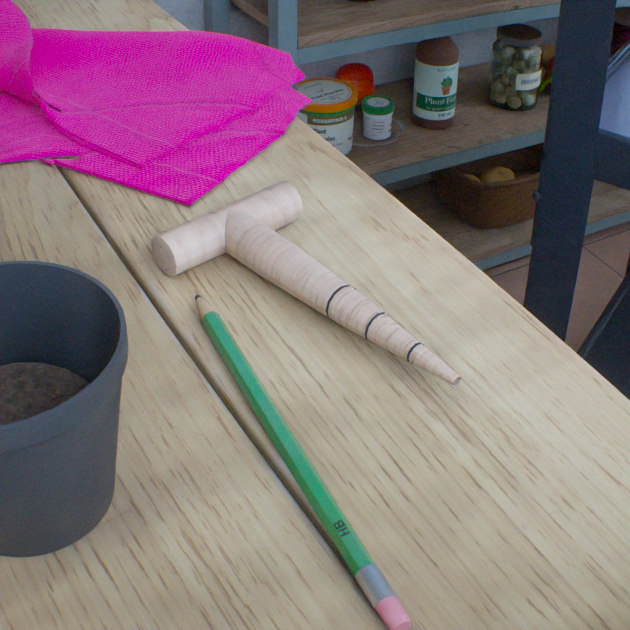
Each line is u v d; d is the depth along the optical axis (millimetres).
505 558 314
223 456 349
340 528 315
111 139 518
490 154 1693
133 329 403
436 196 1961
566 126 955
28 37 593
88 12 680
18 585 302
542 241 1041
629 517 327
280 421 352
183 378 380
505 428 361
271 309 414
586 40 895
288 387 377
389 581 307
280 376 382
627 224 2087
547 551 316
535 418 365
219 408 368
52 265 322
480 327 407
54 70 584
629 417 366
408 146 1626
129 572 308
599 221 1942
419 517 328
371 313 387
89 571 308
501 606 299
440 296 423
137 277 437
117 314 304
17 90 549
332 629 293
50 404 321
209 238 428
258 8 1472
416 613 298
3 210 473
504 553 316
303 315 411
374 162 1582
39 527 300
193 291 423
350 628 293
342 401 372
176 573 308
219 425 361
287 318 410
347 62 1766
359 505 332
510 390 377
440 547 318
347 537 312
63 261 440
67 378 332
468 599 302
